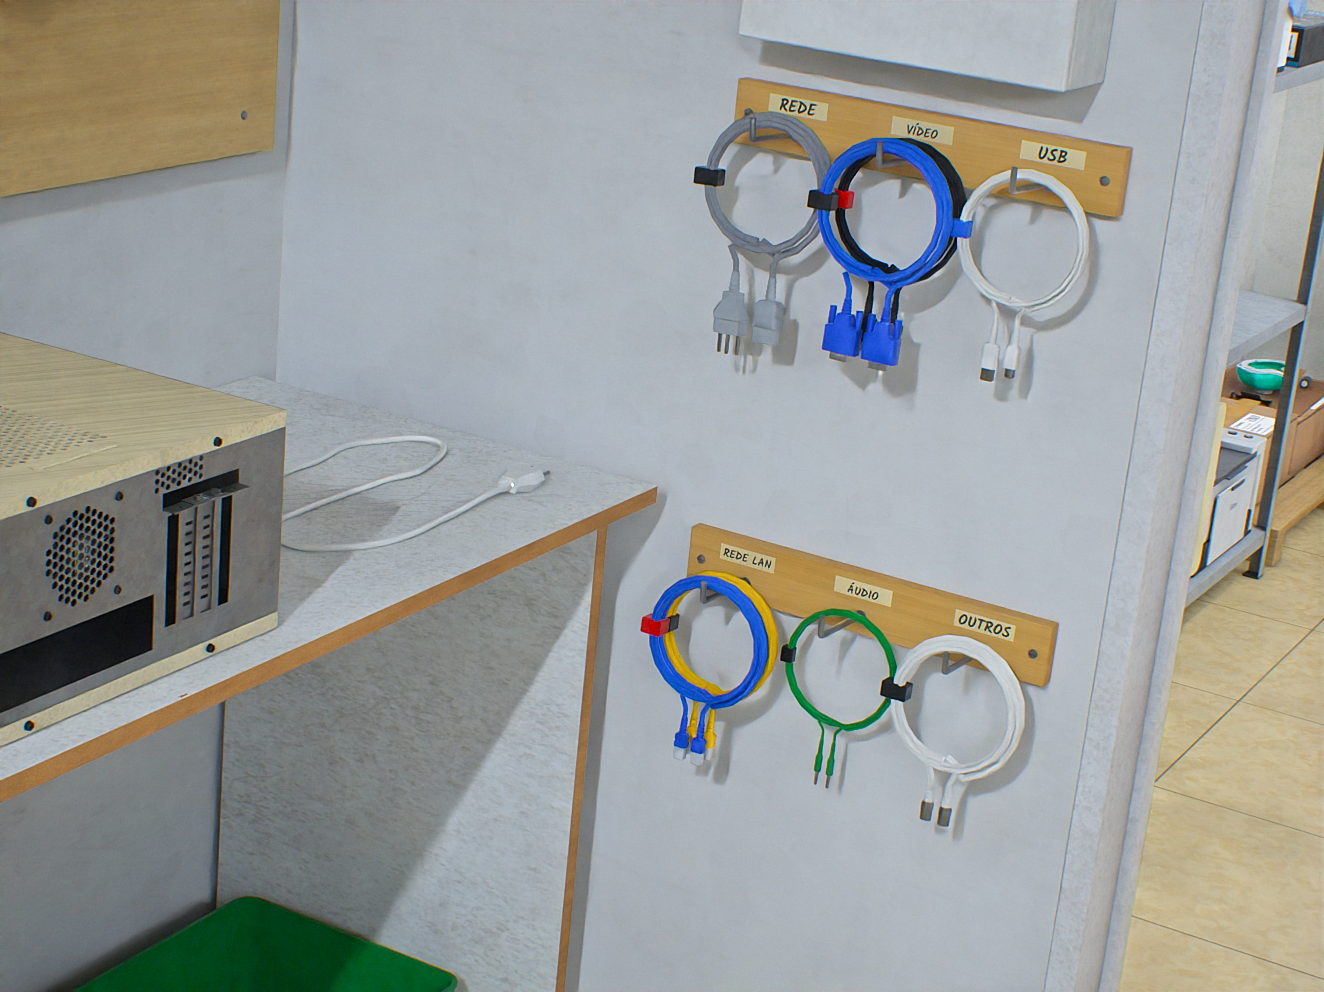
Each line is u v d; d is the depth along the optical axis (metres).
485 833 2.587
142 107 2.356
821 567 2.381
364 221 2.582
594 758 2.592
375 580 2.112
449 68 2.486
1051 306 2.222
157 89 2.369
